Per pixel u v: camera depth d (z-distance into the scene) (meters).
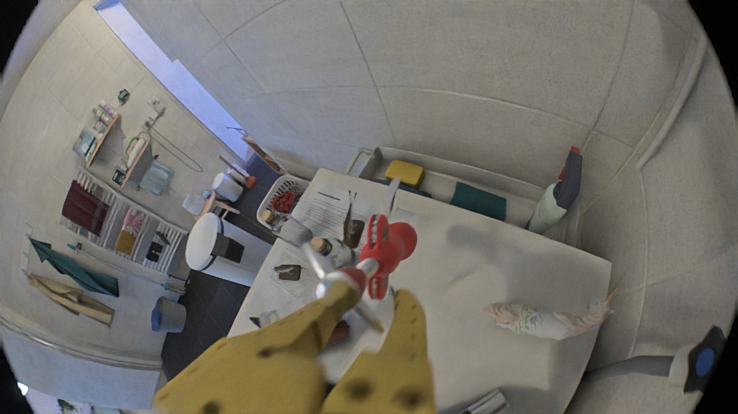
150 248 1.286
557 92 0.226
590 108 0.201
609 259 0.222
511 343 0.201
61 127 0.400
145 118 1.047
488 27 0.210
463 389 0.195
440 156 0.554
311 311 0.084
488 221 0.280
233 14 0.343
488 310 0.212
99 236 0.837
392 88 0.424
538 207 0.326
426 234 0.305
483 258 0.262
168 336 1.499
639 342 0.080
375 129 0.589
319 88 0.528
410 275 0.287
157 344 1.407
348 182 0.395
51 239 0.436
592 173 0.289
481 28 0.217
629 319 0.119
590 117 0.212
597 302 0.121
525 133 0.338
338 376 0.252
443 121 0.439
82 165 0.661
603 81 0.150
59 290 0.435
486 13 0.191
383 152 0.595
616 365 0.087
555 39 0.160
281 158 1.231
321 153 0.907
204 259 0.834
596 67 0.144
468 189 0.484
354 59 0.390
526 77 0.244
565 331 0.130
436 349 0.232
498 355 0.200
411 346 0.059
